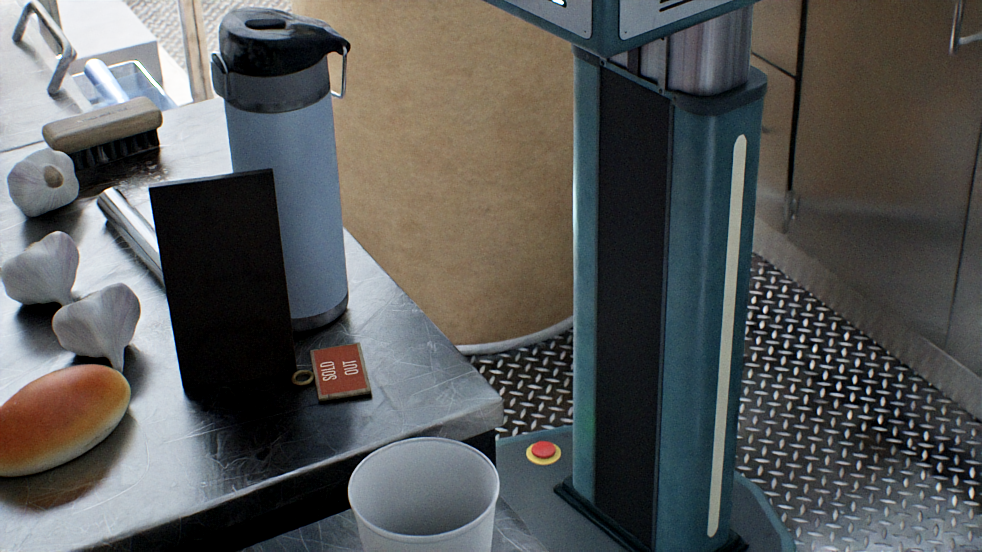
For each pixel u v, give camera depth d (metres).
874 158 2.469
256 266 1.099
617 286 1.744
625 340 1.770
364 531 0.931
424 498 1.003
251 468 1.062
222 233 1.080
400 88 2.423
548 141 2.519
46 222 1.357
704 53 1.500
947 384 2.542
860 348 2.678
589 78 1.645
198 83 3.210
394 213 2.560
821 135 2.578
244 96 1.082
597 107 1.649
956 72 2.240
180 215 1.065
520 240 2.593
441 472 0.992
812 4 2.496
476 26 2.356
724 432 1.781
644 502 1.864
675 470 1.789
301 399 1.128
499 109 2.444
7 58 1.715
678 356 1.700
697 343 1.681
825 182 2.606
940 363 2.543
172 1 4.104
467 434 1.122
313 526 1.039
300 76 1.077
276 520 1.075
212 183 1.057
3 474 1.053
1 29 1.786
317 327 1.195
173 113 1.533
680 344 1.689
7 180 1.339
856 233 2.570
